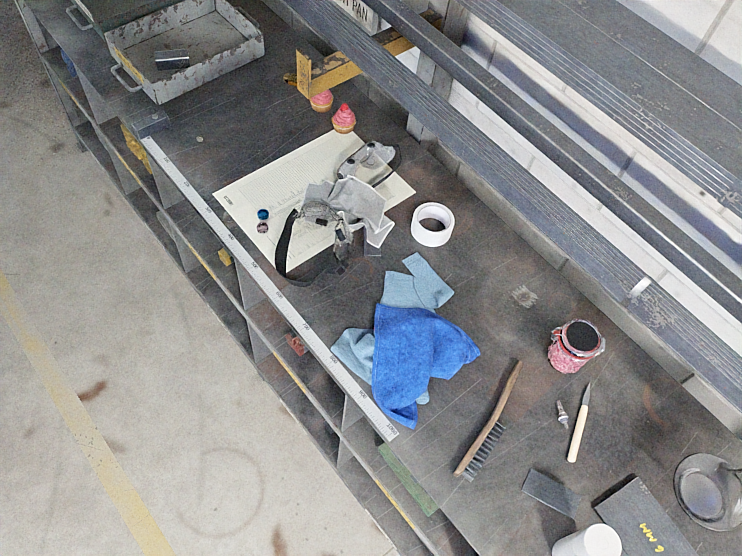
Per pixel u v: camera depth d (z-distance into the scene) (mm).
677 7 1027
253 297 1744
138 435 2073
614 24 826
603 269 991
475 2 863
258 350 2030
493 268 1477
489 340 1375
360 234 1497
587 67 775
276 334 1737
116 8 1860
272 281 1409
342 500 2017
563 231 1019
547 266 1492
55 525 1906
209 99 1693
